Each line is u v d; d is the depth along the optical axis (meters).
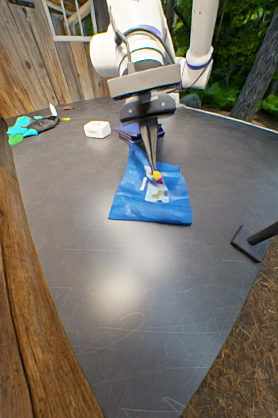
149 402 0.116
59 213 0.292
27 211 0.297
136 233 0.258
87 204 0.310
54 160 0.452
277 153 0.490
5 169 0.608
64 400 0.174
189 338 0.154
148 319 0.169
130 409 0.112
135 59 0.188
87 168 0.412
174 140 0.549
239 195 0.327
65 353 0.249
